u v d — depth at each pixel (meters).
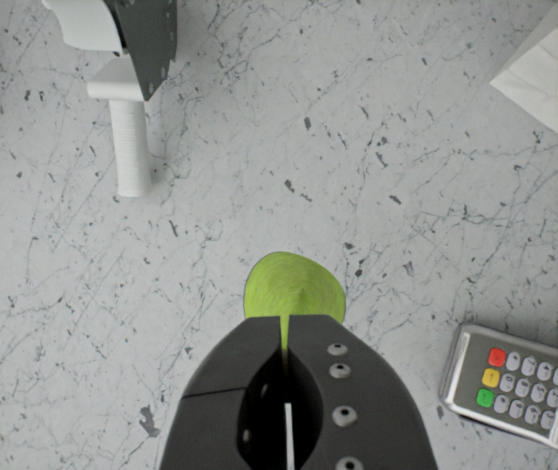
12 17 0.494
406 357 0.466
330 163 0.473
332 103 0.473
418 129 0.468
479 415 0.435
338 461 0.106
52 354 0.487
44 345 0.488
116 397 0.483
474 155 0.465
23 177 0.491
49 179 0.489
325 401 0.123
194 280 0.479
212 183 0.479
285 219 0.475
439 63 0.468
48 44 0.491
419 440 0.110
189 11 0.483
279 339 0.157
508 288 0.461
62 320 0.487
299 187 0.474
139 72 0.386
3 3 0.494
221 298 0.478
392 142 0.470
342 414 0.116
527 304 0.460
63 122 0.489
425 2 0.469
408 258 0.467
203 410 0.122
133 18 0.365
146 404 0.481
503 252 0.462
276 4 0.478
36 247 0.489
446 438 0.463
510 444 0.460
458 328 0.456
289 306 0.240
